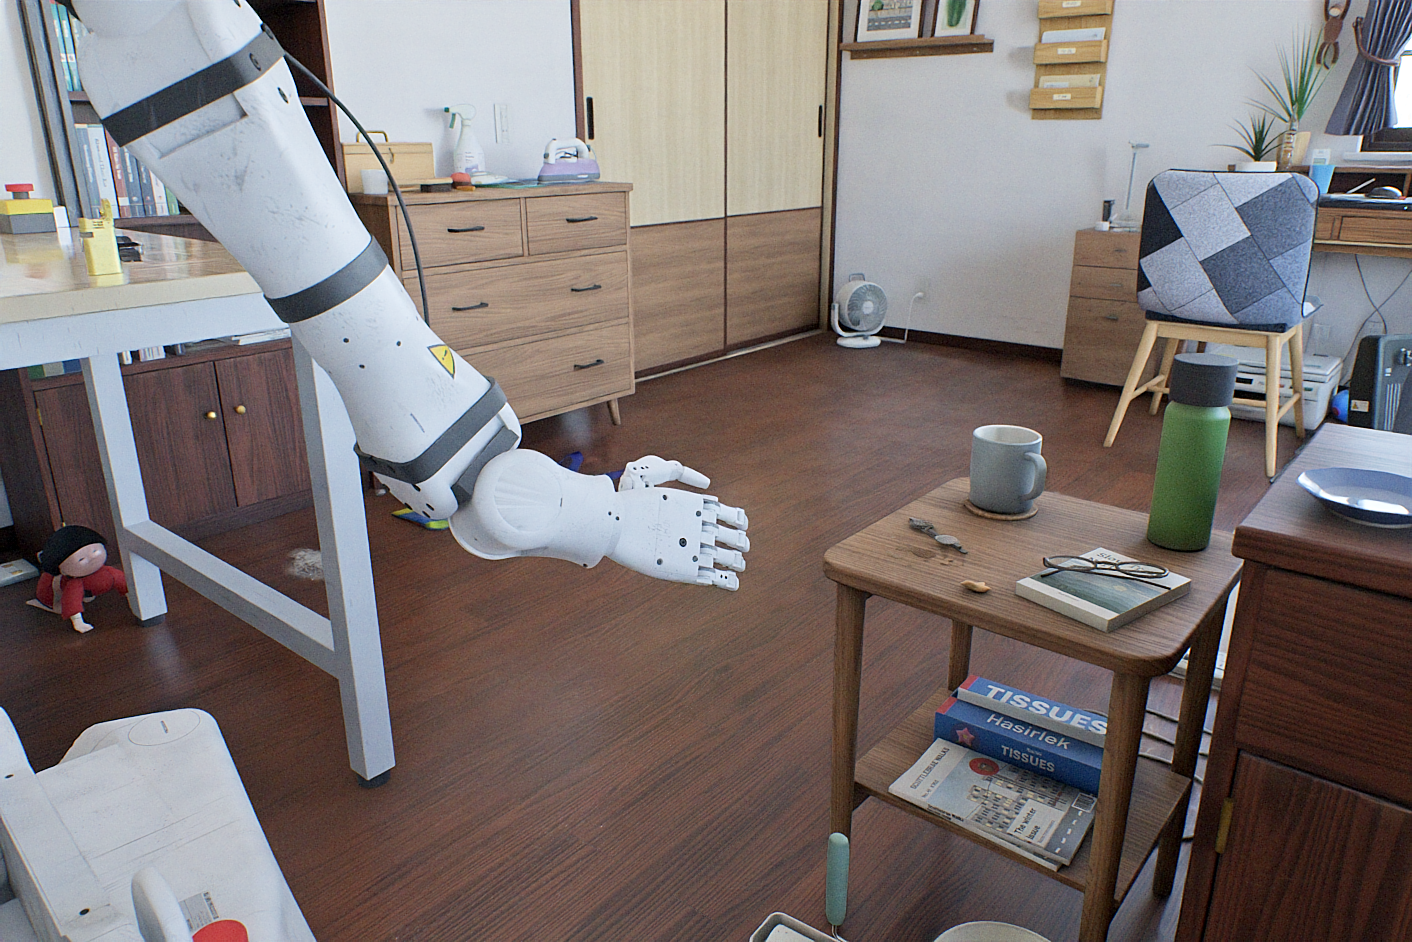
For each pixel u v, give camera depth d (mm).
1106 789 974
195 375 2356
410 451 721
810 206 4775
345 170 2633
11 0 1688
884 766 1257
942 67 4344
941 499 1289
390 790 1520
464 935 1245
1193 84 3747
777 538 2460
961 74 4298
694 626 2022
